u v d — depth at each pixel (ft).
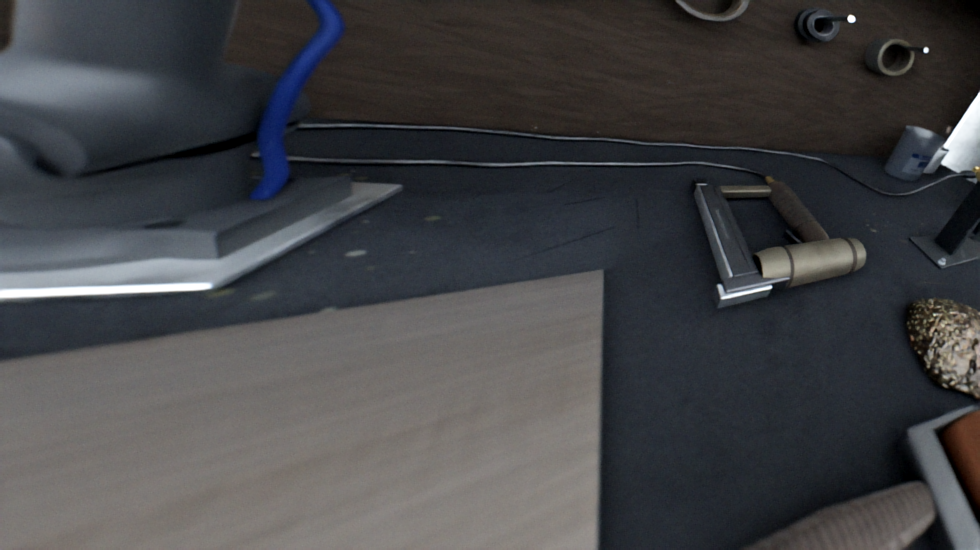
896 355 1.026
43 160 0.521
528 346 0.720
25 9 0.503
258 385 0.545
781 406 0.783
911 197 2.338
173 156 0.691
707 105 1.920
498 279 0.853
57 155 0.523
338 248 0.799
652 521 0.553
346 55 1.147
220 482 0.452
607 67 1.563
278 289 0.686
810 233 1.331
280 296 0.677
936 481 0.667
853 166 2.566
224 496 0.444
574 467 0.572
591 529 0.515
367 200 0.916
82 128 0.530
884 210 1.992
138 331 0.569
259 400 0.530
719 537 0.560
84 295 0.578
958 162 3.685
